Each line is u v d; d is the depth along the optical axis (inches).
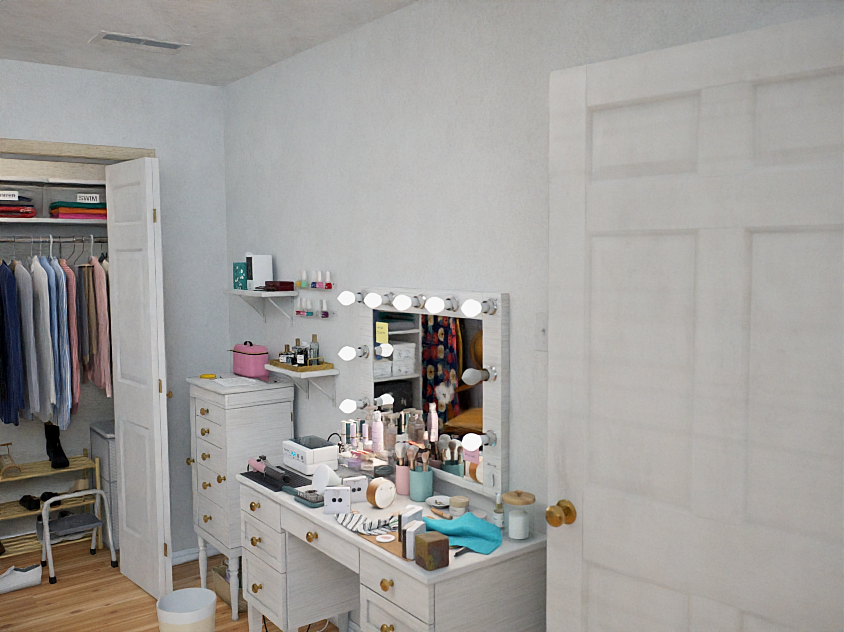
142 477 142.31
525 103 89.67
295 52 131.19
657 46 75.11
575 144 75.35
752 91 63.36
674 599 71.02
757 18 66.95
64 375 152.04
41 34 119.49
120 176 141.61
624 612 74.67
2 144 134.25
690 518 69.20
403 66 108.15
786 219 61.91
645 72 69.74
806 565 62.39
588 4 81.58
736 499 66.14
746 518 65.97
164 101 150.81
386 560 84.05
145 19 112.25
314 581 108.80
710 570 68.16
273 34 120.36
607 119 72.92
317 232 129.76
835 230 59.69
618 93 71.77
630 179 71.64
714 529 67.68
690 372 68.76
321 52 125.71
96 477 165.03
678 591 70.69
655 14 75.11
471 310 91.10
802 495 62.37
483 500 99.24
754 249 64.17
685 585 69.92
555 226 77.56
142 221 135.76
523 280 91.41
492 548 85.50
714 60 65.26
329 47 123.65
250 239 150.79
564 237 76.88
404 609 82.62
